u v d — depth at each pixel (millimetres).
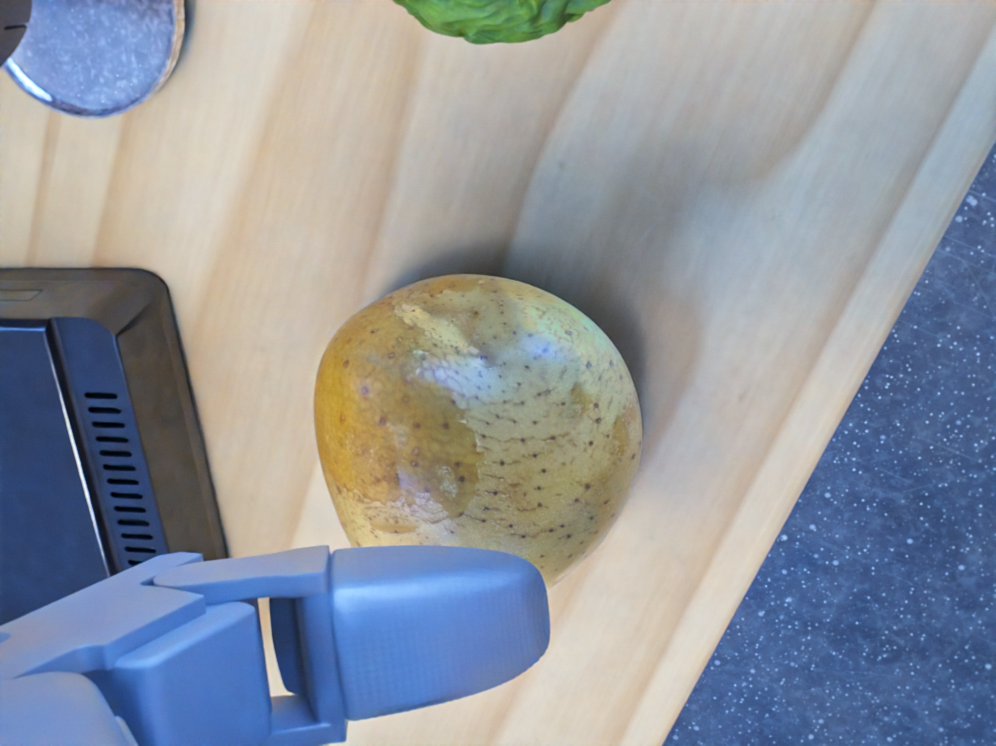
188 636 201
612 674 415
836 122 329
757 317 355
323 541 419
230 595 216
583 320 340
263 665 213
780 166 337
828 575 1329
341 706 218
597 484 335
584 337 334
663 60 332
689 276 354
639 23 330
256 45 355
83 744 162
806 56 324
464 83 347
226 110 365
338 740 219
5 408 381
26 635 201
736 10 323
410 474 324
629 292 360
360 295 380
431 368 322
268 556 225
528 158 351
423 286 343
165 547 394
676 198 346
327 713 218
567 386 327
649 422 375
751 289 352
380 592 216
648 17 329
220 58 359
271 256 381
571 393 327
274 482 414
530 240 361
